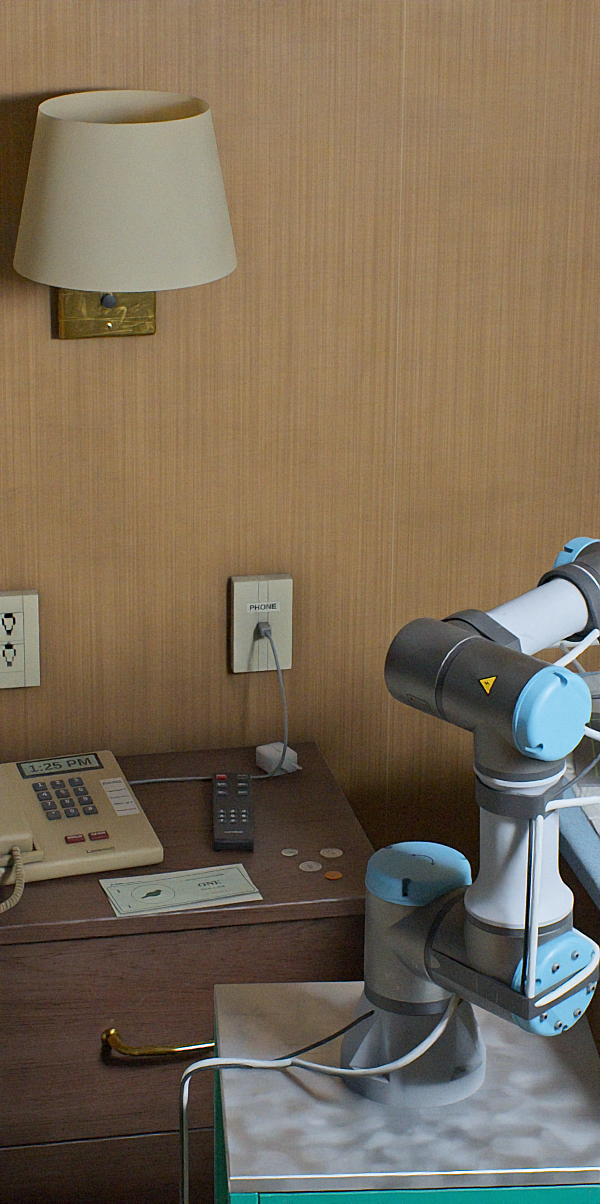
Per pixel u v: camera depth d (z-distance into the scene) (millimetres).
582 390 3491
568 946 2422
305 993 2740
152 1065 3220
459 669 2379
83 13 3212
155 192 3039
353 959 3225
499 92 3341
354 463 3464
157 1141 3255
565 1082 2591
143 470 3413
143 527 3437
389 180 3351
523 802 2370
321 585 3510
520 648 2437
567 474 3525
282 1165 2458
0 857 3183
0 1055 3177
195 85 3266
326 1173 2447
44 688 3482
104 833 3249
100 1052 3201
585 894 3734
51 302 3320
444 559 3531
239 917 3164
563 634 2507
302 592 3508
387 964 2530
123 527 3432
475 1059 2576
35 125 3245
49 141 3059
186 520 3445
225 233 3119
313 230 3353
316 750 3550
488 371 3458
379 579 3522
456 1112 2542
